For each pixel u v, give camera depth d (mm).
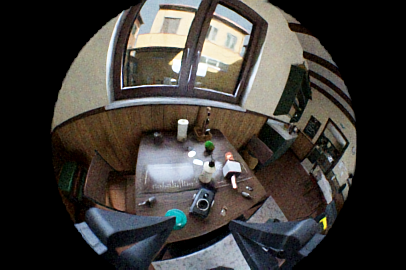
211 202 338
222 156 682
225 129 1129
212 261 165
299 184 1447
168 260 138
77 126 256
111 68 285
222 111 923
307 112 1875
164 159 541
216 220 327
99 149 562
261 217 374
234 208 387
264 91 913
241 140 1461
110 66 260
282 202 1067
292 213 831
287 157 2379
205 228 289
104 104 387
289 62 613
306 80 628
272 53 520
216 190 459
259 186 519
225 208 381
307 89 842
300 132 2329
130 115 576
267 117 1292
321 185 653
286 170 1820
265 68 672
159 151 579
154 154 548
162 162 520
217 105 811
